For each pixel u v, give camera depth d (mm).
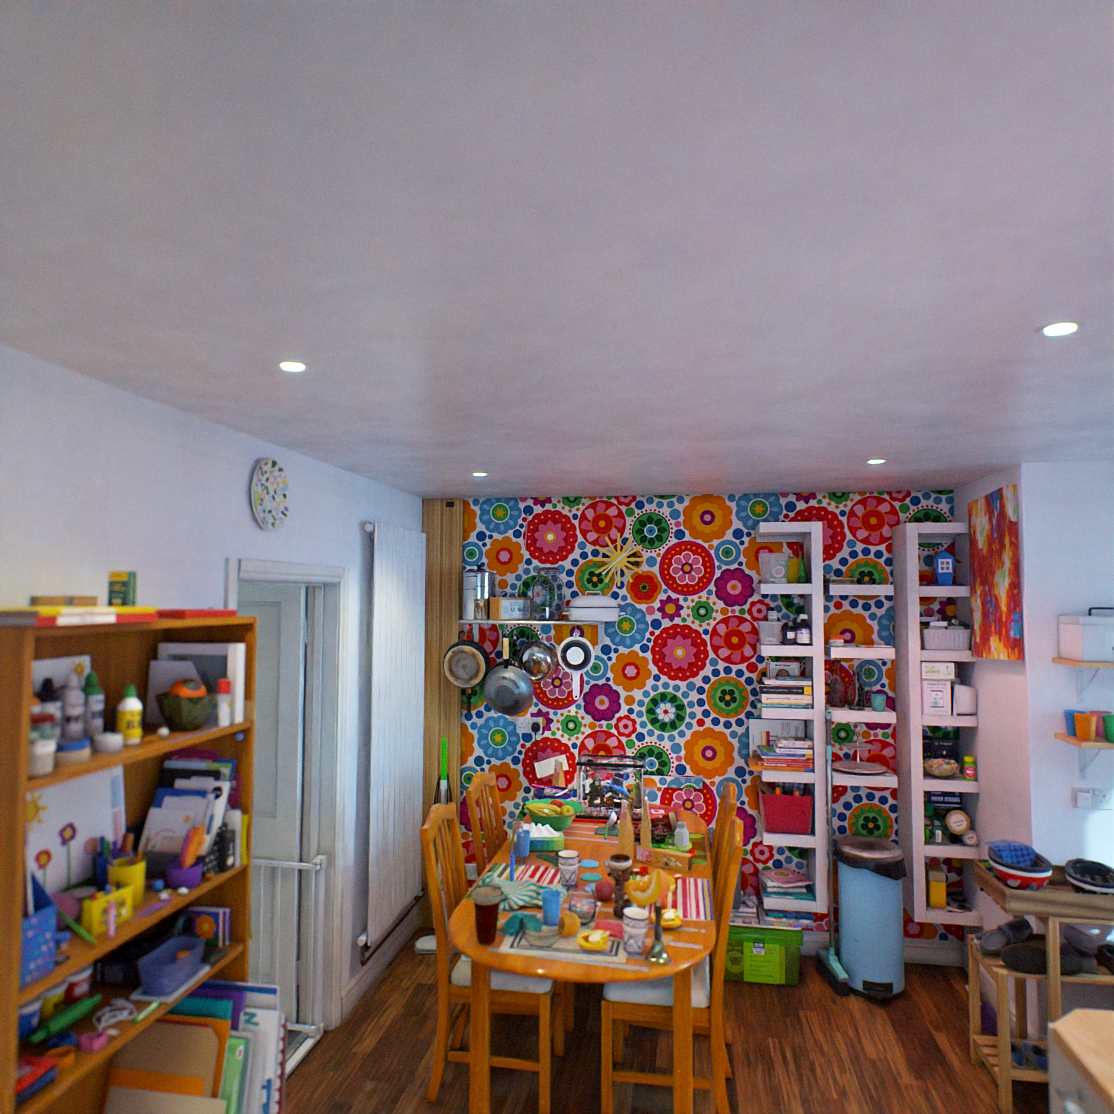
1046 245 1239
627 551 4310
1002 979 2834
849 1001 3590
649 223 1171
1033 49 795
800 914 3801
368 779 3747
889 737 4064
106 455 2073
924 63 817
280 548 2952
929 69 826
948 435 2701
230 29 772
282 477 2934
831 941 3767
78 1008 1782
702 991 2750
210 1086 1994
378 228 1190
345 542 3511
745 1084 2977
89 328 1645
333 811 3383
